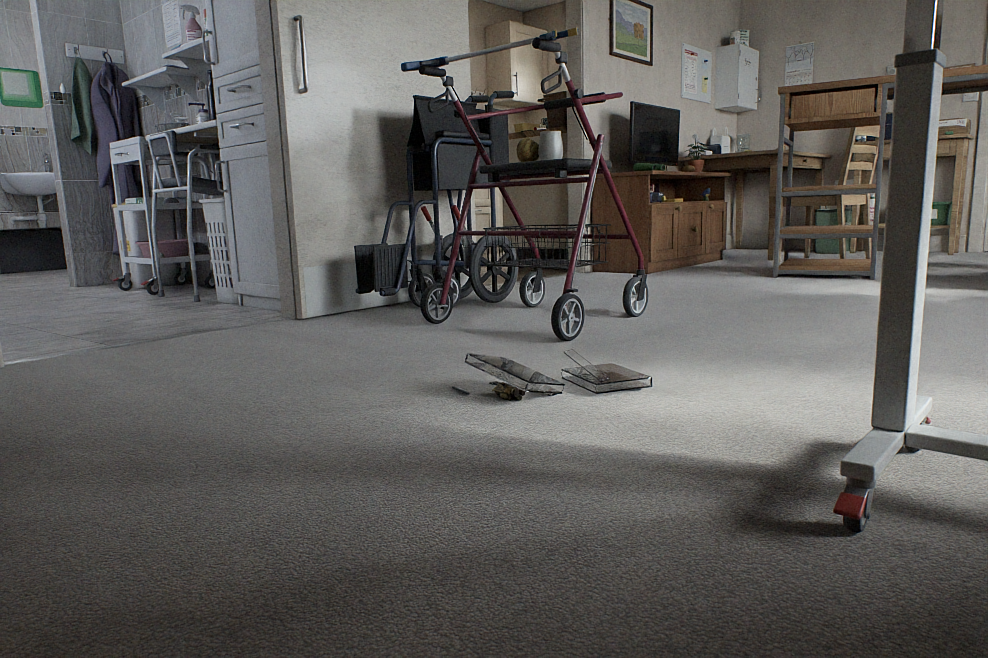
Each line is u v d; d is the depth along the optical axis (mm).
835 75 5164
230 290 3229
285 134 2559
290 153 2567
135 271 4090
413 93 2987
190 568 820
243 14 2762
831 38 5144
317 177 2664
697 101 5138
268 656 653
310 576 794
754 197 5708
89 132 4166
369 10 2773
